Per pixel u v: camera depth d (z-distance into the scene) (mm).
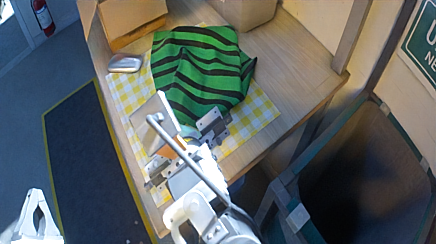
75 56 2054
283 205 453
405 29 419
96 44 718
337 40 665
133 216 1362
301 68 654
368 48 571
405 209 536
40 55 2114
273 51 685
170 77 632
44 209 322
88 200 1400
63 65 2005
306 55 681
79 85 1870
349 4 569
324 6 655
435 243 460
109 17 590
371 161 647
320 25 703
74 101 1782
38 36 2132
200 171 191
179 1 814
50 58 2073
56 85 1886
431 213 414
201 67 645
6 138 1626
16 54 2178
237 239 239
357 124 635
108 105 597
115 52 693
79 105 1761
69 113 1725
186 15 771
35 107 1776
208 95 600
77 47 2117
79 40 2170
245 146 538
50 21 2031
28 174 1474
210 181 195
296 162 495
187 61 625
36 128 1670
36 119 1713
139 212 1375
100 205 1388
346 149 733
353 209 794
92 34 747
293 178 480
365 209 735
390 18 467
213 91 604
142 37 722
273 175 1398
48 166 1509
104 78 643
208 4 801
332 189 878
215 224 236
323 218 1009
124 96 608
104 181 1463
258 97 601
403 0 411
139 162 520
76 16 2327
